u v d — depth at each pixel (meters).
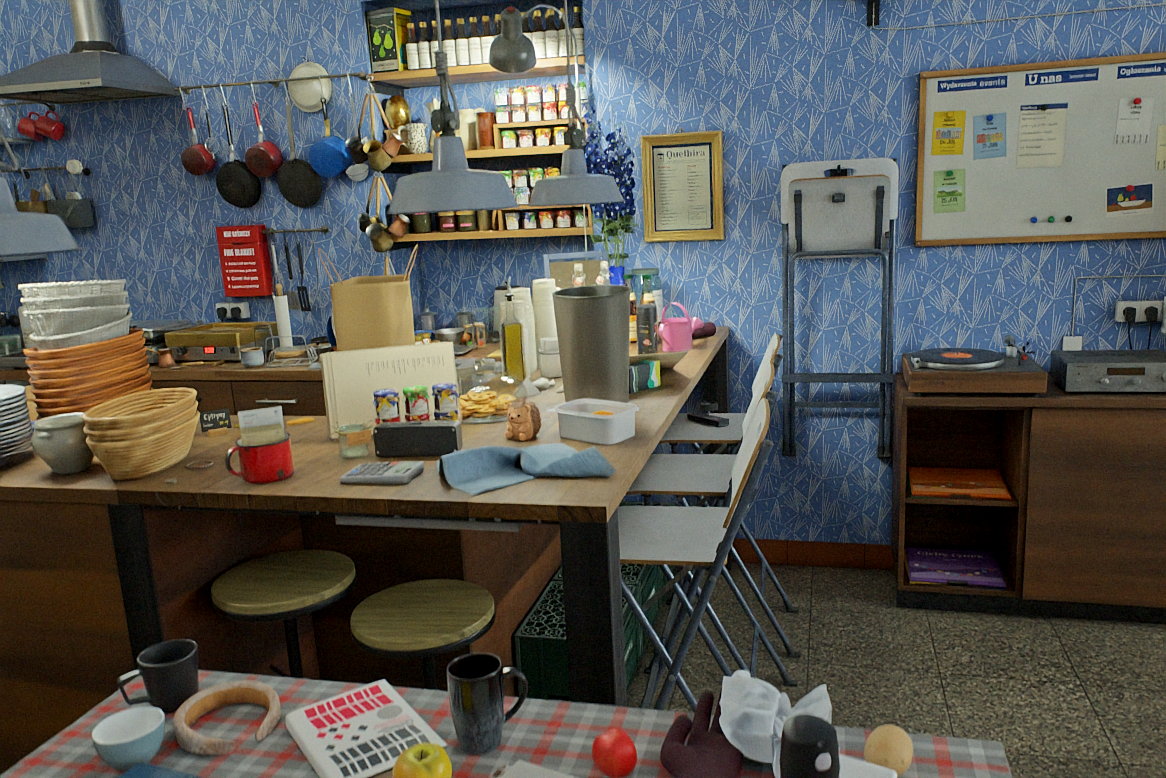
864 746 1.331
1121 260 3.283
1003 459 3.462
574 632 1.747
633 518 2.313
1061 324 3.375
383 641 1.919
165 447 2.013
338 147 3.789
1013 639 3.136
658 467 2.718
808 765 1.051
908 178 3.388
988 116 3.254
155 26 3.963
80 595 2.020
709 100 3.492
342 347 2.648
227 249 4.047
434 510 1.760
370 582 2.492
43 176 4.259
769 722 1.283
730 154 3.517
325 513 1.831
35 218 2.076
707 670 3.030
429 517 1.777
